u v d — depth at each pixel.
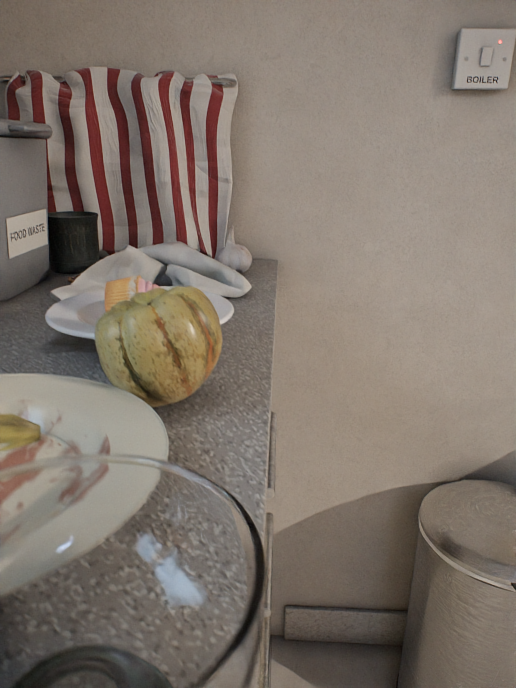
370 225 0.994
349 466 1.162
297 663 1.253
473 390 1.091
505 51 0.870
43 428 0.375
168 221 0.903
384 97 0.923
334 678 1.219
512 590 0.869
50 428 0.373
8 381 0.412
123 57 0.921
